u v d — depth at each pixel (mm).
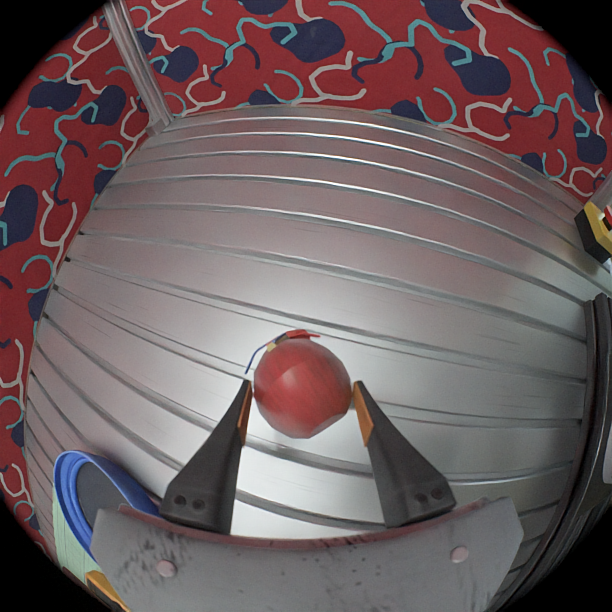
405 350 186
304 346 106
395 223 214
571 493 78
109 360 188
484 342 169
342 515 134
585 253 192
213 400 172
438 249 211
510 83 140
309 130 278
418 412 168
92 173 252
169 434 163
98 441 159
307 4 130
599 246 159
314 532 130
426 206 224
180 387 176
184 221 236
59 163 178
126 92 226
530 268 188
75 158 204
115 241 242
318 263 206
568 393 137
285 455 161
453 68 169
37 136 111
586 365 141
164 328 195
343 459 151
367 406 108
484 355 166
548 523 80
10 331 152
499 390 154
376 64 209
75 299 234
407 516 52
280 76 259
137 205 265
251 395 124
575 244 195
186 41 182
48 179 171
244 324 191
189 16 133
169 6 99
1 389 120
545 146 190
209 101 313
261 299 197
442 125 266
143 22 112
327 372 101
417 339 176
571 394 136
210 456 73
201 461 70
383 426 93
